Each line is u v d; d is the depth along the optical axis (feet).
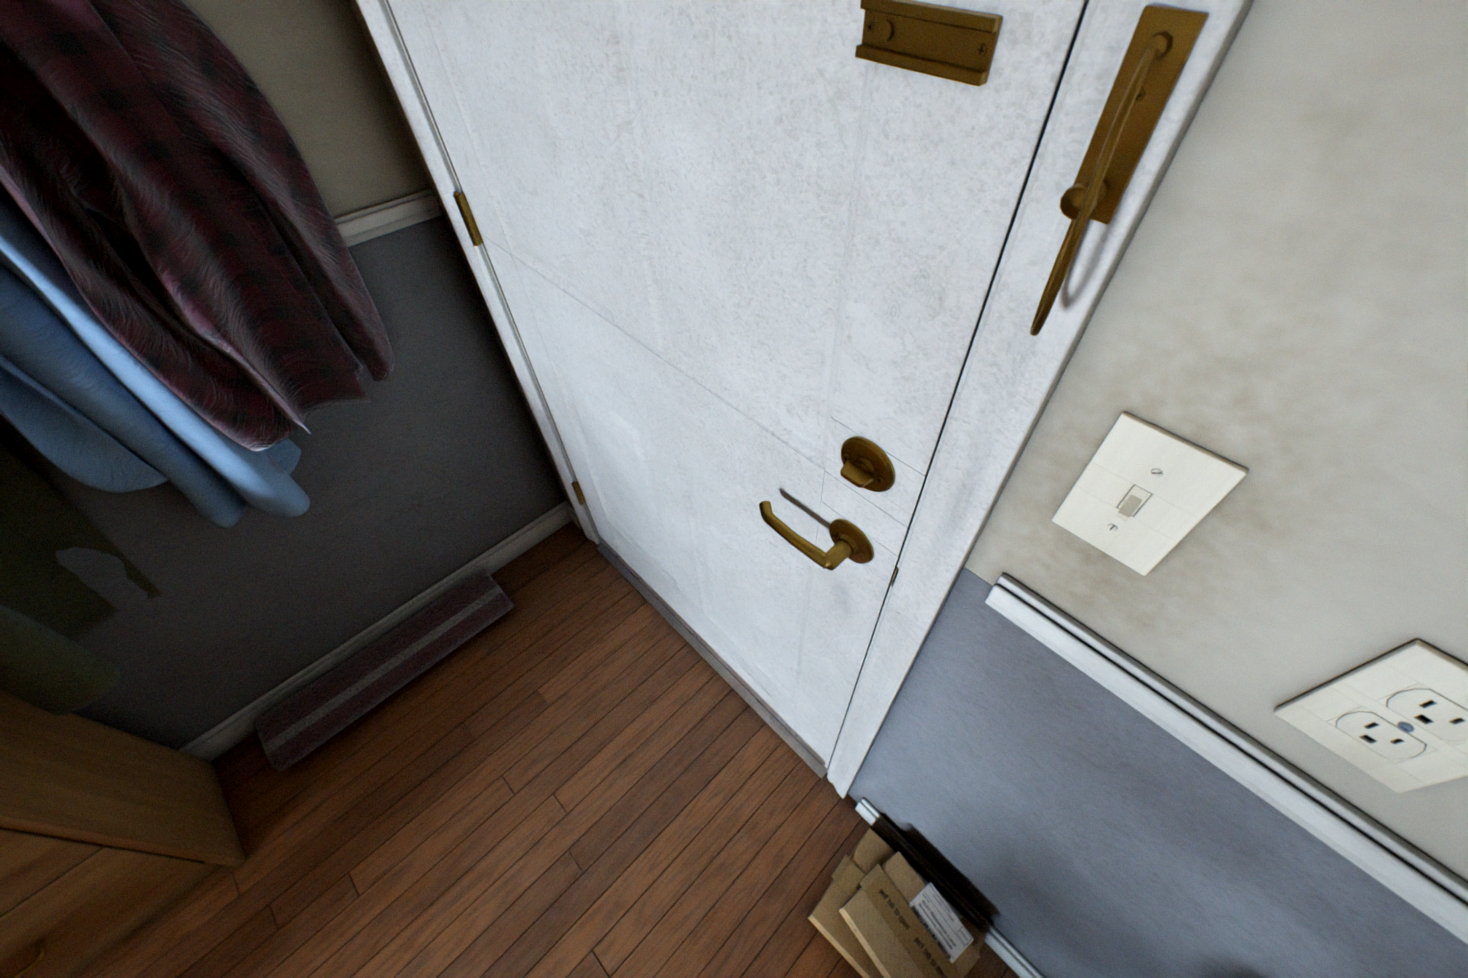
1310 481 0.992
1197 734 1.433
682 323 2.253
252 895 3.947
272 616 4.264
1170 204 0.917
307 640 4.589
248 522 3.782
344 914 3.875
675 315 2.257
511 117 2.318
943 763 2.762
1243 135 0.813
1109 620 1.498
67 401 2.681
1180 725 1.457
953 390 1.455
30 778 3.037
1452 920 1.211
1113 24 0.818
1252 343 0.941
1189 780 1.614
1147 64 0.758
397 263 3.580
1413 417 0.850
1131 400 1.136
